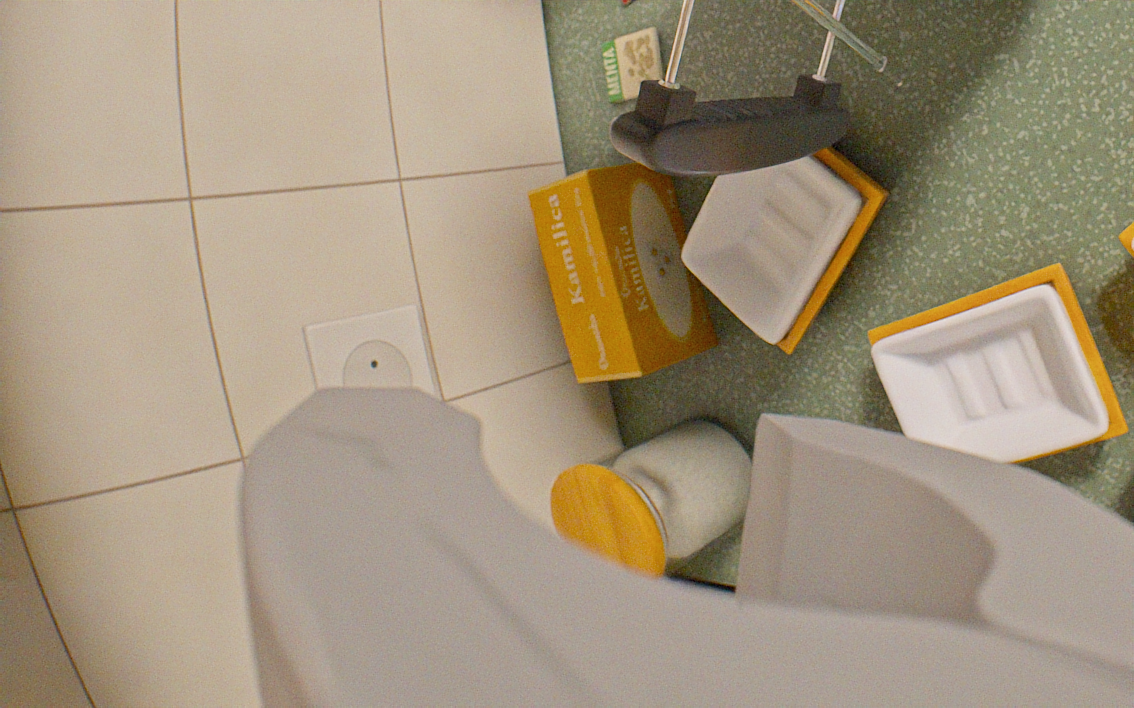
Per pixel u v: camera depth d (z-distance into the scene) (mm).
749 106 383
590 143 628
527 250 584
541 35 648
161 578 276
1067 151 465
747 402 555
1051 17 472
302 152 445
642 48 598
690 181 582
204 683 266
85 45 330
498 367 531
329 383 409
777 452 115
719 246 529
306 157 447
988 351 453
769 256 519
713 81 575
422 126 531
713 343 563
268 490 50
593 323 517
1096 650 53
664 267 550
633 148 318
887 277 511
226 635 293
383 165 496
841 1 426
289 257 419
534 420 542
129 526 273
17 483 225
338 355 421
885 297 511
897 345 451
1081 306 457
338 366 418
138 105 354
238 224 394
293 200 431
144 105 357
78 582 231
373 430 74
